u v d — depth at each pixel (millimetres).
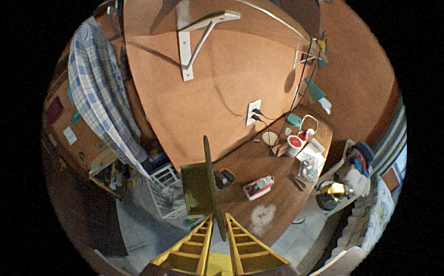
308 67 677
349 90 674
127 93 812
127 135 348
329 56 678
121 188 1148
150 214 996
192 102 291
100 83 178
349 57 452
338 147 1084
